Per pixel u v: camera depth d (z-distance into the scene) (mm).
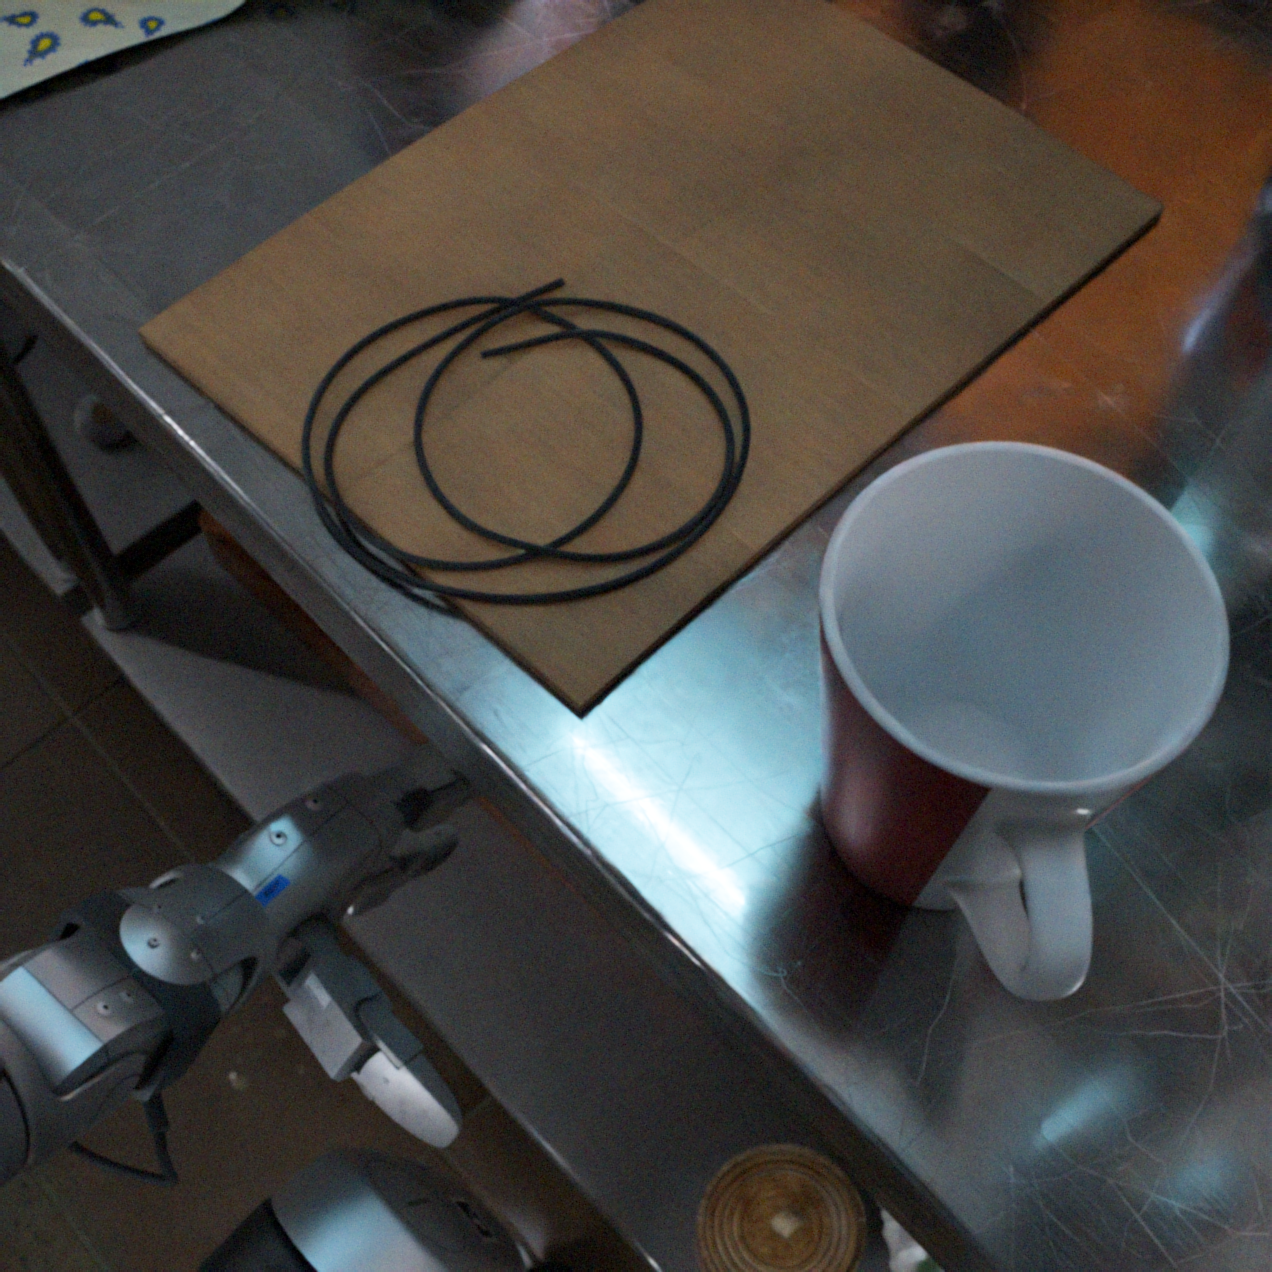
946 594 348
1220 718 397
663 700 398
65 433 1300
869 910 376
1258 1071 360
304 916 512
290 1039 1300
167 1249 1232
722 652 403
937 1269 935
